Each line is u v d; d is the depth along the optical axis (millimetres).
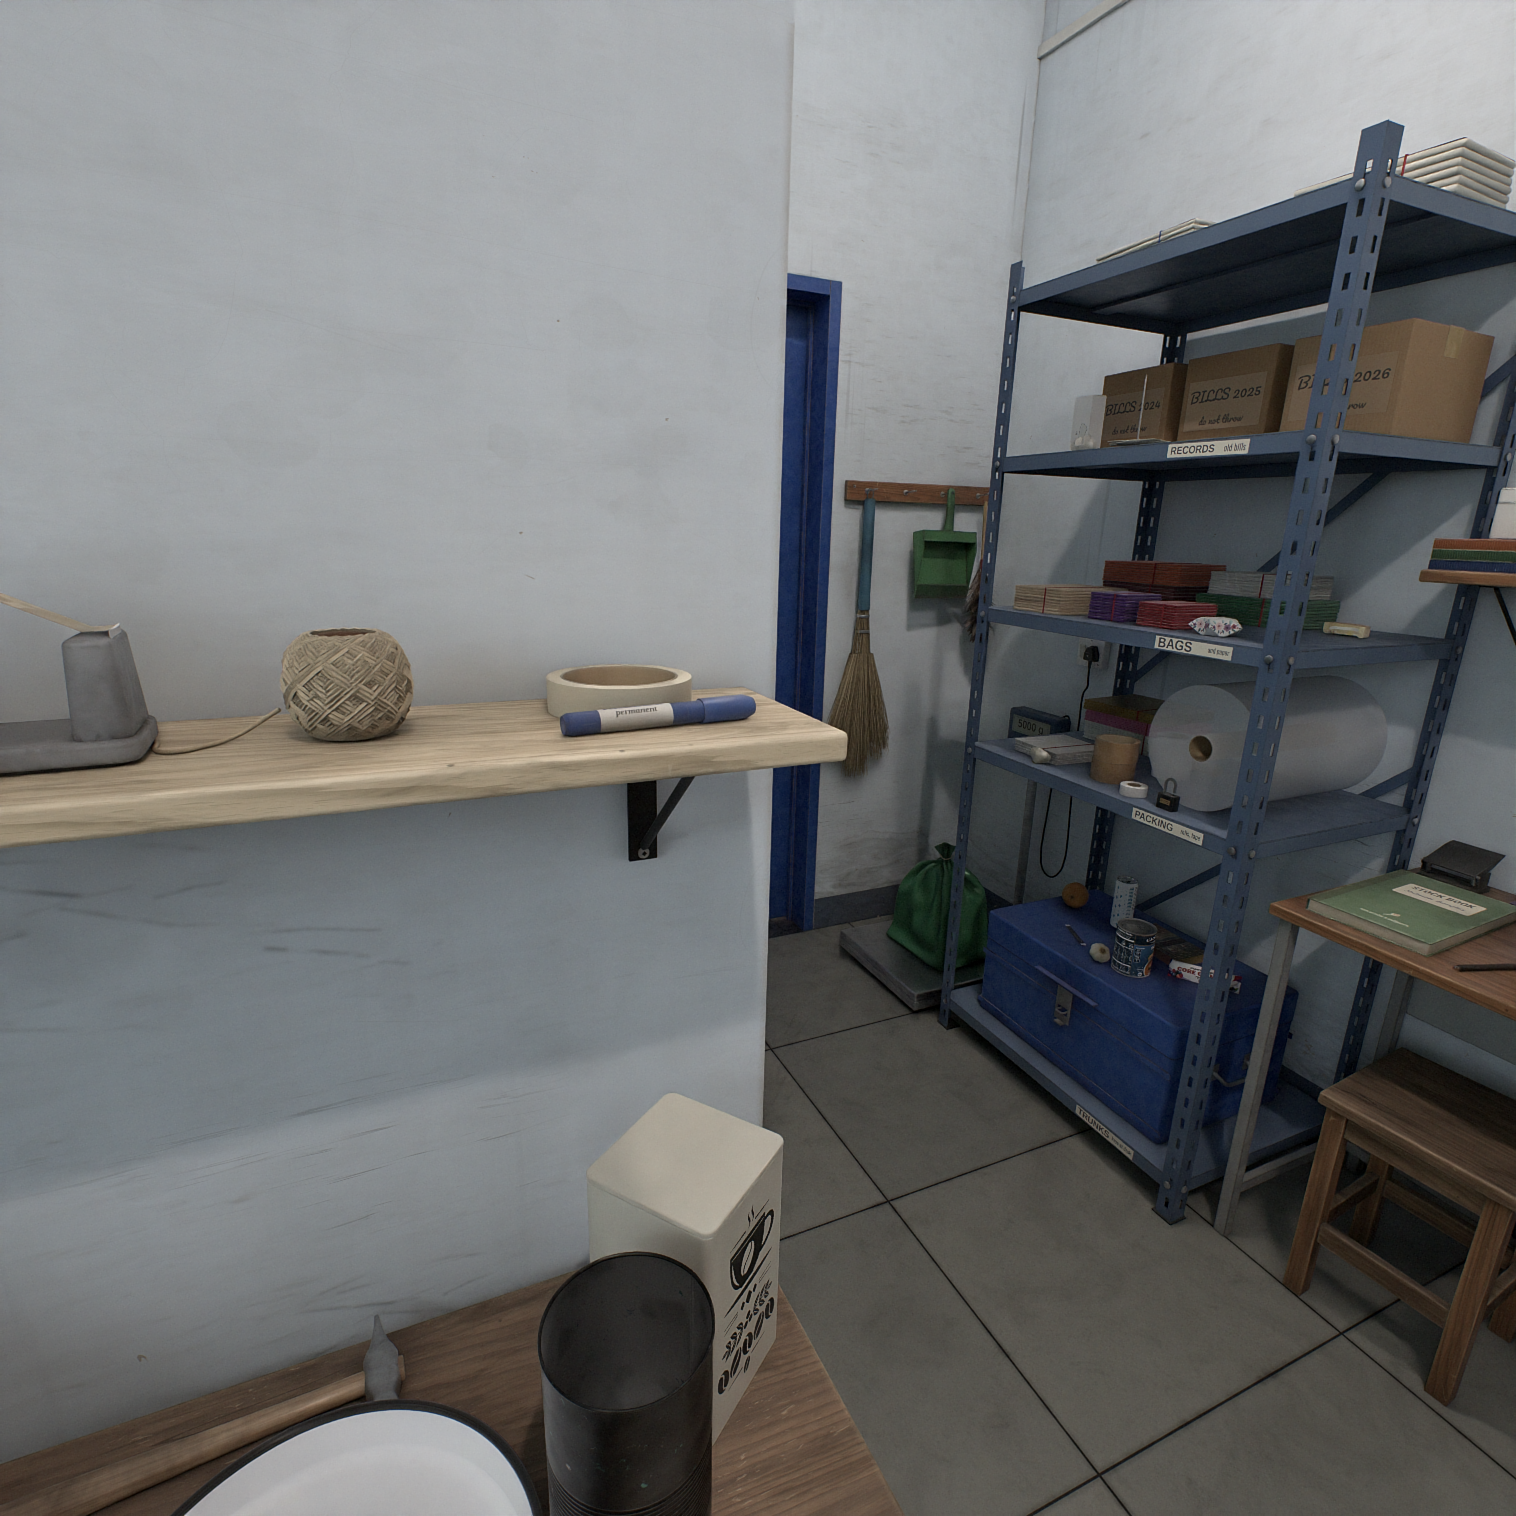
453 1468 593
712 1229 560
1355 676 1893
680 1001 752
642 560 633
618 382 593
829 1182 1879
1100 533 2507
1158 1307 1595
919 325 2608
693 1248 565
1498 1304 1453
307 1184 653
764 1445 615
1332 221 1457
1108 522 2477
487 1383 655
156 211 468
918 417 2691
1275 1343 1530
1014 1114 2113
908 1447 1341
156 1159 601
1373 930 1456
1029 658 2829
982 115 2515
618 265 573
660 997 742
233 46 463
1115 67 2308
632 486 616
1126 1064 1928
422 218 520
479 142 522
